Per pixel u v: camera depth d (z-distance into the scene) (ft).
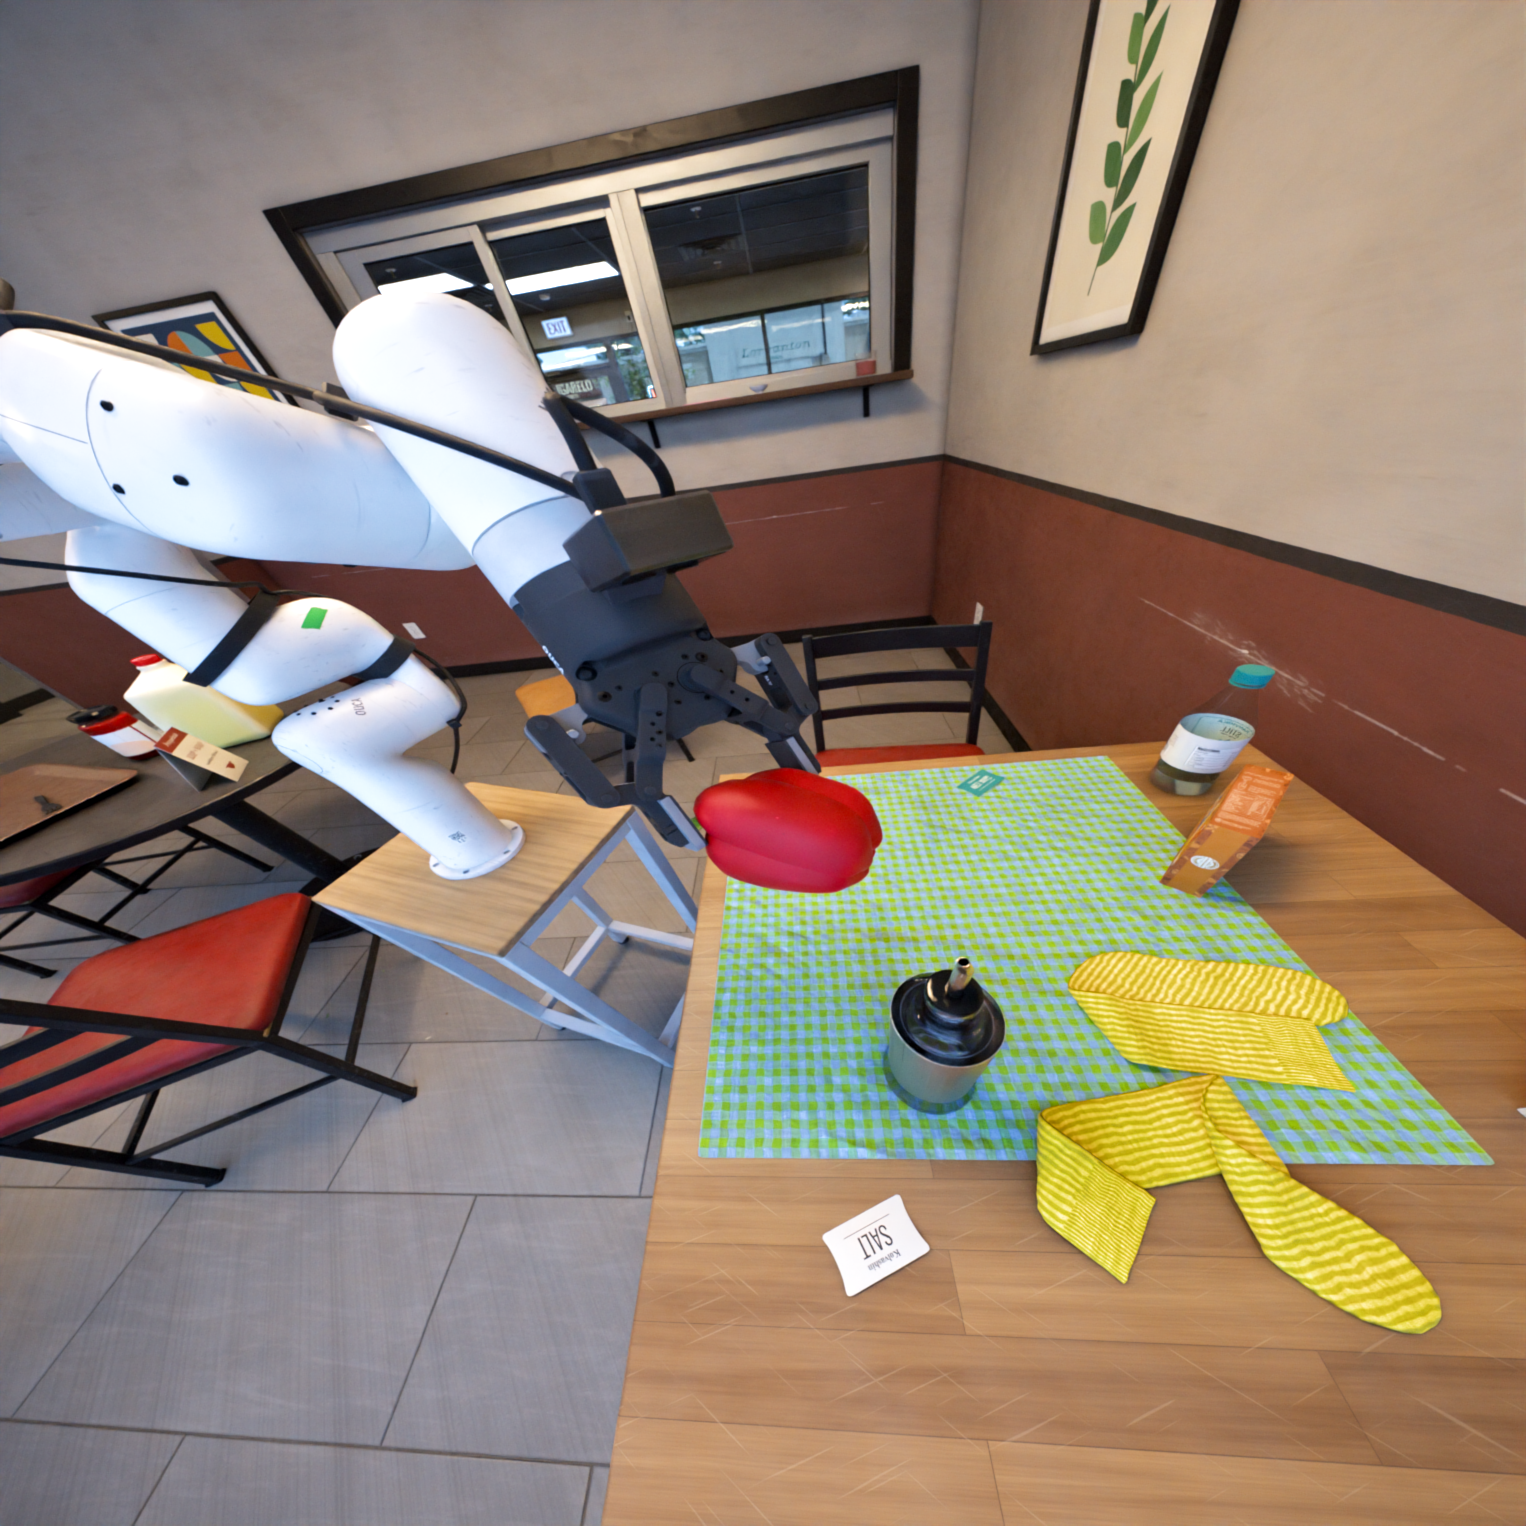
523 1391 2.405
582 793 0.777
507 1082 3.594
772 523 7.930
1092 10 3.007
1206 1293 1.011
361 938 4.882
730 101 4.889
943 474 7.313
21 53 4.731
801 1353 1.014
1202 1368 0.938
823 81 4.795
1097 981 1.530
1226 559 2.680
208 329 6.202
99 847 2.904
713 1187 1.251
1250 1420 0.886
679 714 0.792
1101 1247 1.066
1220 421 2.604
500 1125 3.370
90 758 3.960
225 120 5.013
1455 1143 1.144
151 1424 2.469
